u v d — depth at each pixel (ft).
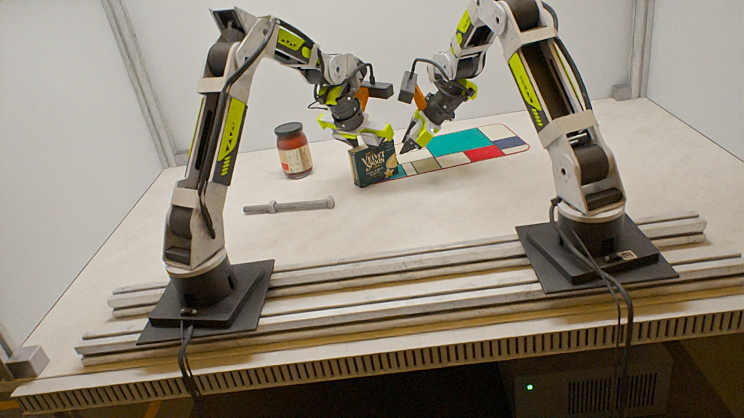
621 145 4.102
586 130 2.635
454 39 3.322
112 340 2.765
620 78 4.917
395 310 2.648
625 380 2.556
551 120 2.633
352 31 4.713
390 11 4.635
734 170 3.524
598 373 3.985
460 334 2.612
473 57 3.579
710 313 2.482
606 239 2.740
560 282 2.580
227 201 4.333
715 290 2.587
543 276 2.639
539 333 2.538
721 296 2.563
